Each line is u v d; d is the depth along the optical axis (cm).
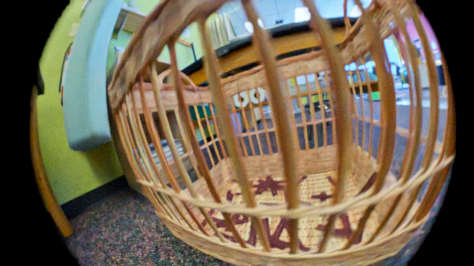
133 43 10.3
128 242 16.9
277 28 55.3
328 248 12.8
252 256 12.1
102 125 25.0
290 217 7.7
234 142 8.3
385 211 9.9
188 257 17.1
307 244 15.7
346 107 5.2
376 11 6.5
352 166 30.8
